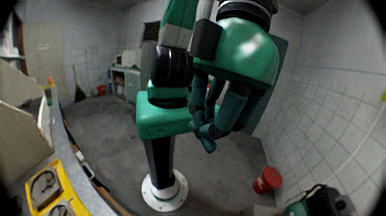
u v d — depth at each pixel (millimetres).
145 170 948
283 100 1399
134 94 1947
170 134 265
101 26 1573
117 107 1919
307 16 630
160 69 210
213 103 157
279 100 1480
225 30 63
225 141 1676
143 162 1031
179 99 338
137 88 1843
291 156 844
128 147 1150
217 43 69
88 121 1279
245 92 67
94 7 1098
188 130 294
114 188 650
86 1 830
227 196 830
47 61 645
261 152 1517
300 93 966
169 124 245
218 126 90
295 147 833
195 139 1600
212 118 162
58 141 209
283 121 1263
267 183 733
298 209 266
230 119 80
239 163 1269
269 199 753
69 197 99
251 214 508
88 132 1091
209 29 60
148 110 237
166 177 790
